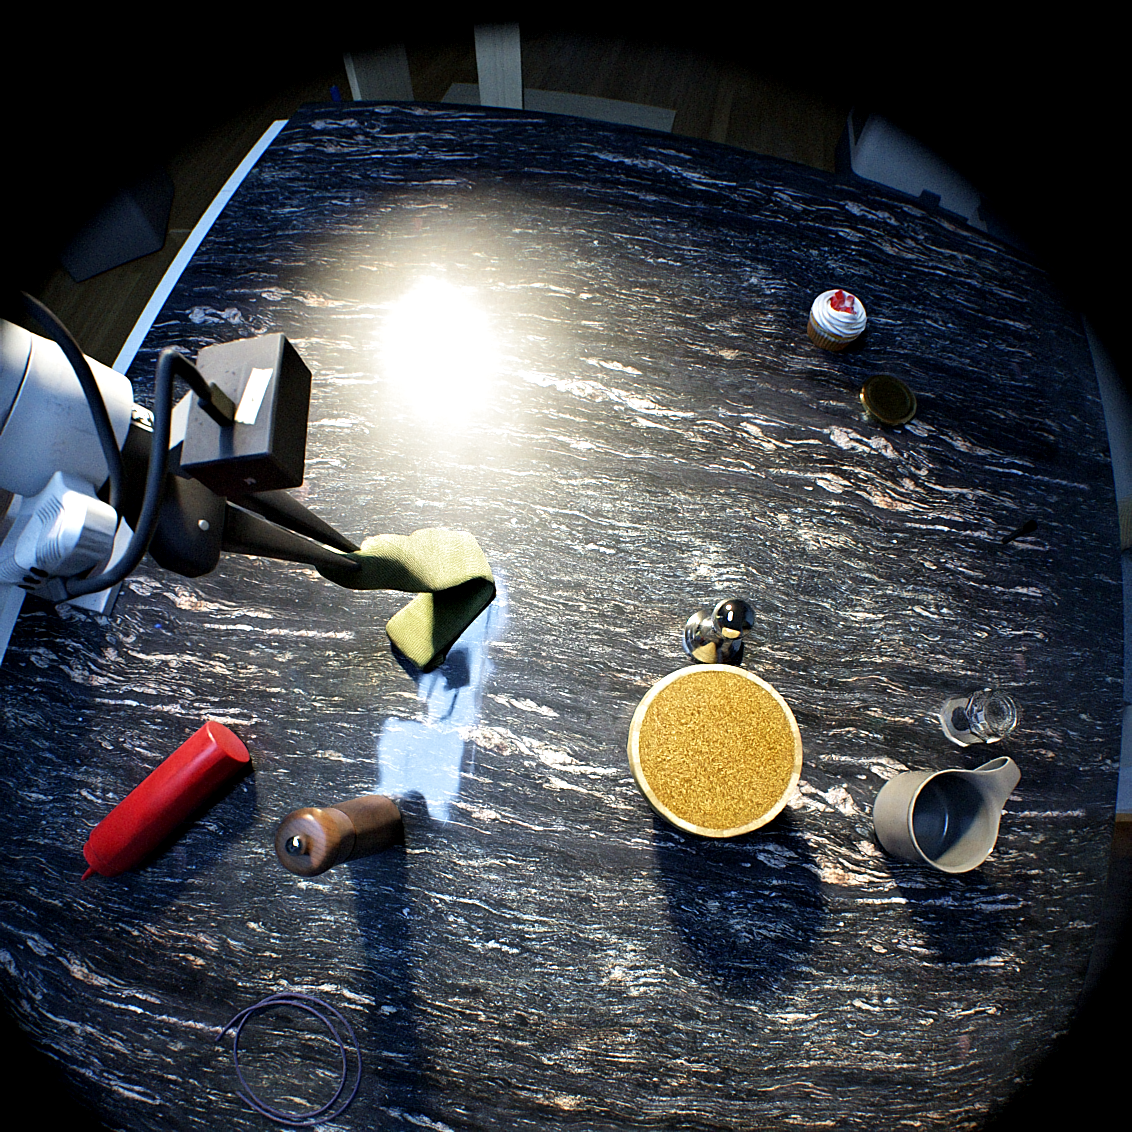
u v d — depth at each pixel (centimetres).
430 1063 49.0
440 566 52.7
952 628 57.0
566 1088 48.5
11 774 54.0
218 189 160.2
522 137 71.3
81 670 56.3
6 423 19.6
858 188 70.0
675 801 44.3
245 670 56.2
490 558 58.5
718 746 44.8
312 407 62.2
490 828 53.2
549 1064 49.0
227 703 55.6
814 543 58.8
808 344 63.9
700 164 70.2
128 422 24.1
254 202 69.4
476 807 53.6
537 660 56.4
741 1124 47.7
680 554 58.6
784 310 64.9
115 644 56.8
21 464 21.2
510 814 53.5
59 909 51.3
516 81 93.5
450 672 56.2
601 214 68.0
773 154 161.9
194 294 66.0
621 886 52.2
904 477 60.5
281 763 54.4
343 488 60.2
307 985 50.3
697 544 58.8
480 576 54.7
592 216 67.9
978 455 61.2
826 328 60.8
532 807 53.6
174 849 52.7
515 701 55.6
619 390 62.5
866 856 52.5
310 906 51.8
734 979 50.4
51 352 20.9
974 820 48.8
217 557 31.0
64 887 51.8
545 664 56.3
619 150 70.7
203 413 23.7
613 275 65.8
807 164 161.2
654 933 51.3
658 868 52.5
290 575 58.2
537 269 66.0
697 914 51.6
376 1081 48.6
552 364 63.2
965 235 68.8
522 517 59.4
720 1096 48.3
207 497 30.4
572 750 54.6
